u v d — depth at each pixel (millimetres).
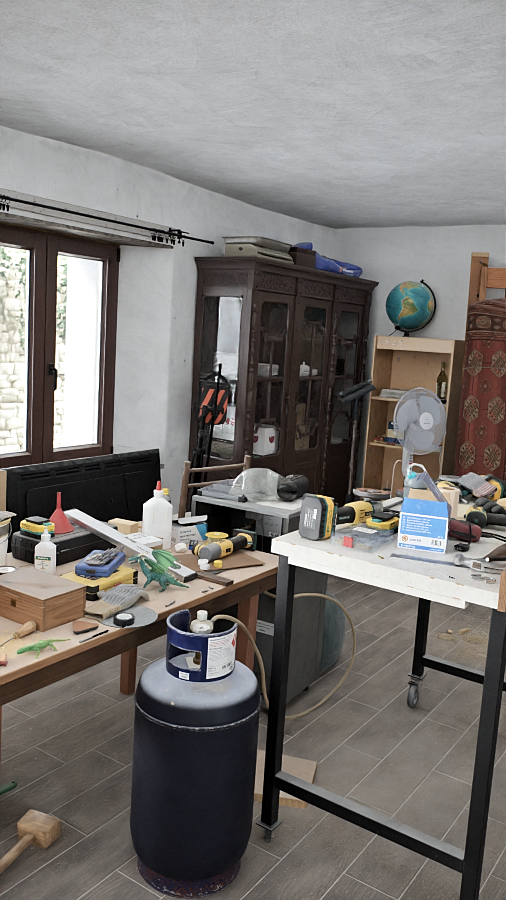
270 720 2303
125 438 4907
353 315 6321
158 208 4595
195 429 5071
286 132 3478
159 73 2749
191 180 4721
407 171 4056
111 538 2706
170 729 2009
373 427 6017
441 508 2156
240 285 4767
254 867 2242
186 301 4923
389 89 2783
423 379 6003
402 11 2128
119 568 2508
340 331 6403
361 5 2106
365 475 6014
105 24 2327
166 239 4547
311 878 2211
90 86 2966
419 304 5642
